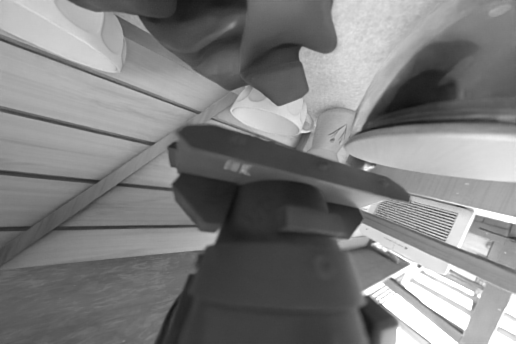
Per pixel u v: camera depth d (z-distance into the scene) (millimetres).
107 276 221
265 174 65
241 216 57
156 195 309
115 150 262
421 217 445
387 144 68
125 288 211
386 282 1155
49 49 164
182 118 300
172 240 346
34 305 169
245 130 378
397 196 67
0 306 161
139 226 310
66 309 172
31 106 208
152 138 284
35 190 227
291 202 59
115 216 283
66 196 245
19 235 220
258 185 68
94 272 222
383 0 89
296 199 60
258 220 53
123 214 289
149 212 310
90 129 244
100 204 268
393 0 88
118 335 162
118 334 163
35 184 226
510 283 119
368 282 600
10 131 204
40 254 245
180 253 304
